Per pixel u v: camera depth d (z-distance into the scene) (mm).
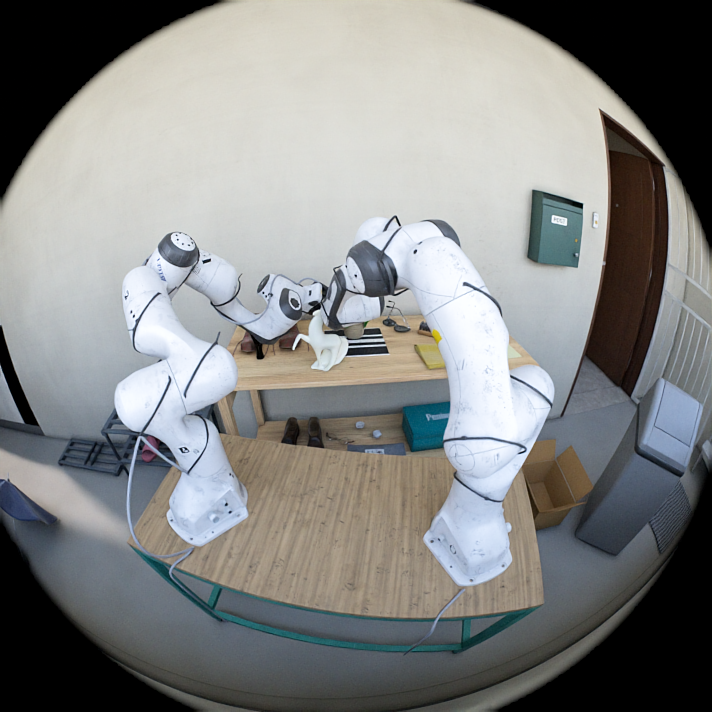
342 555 611
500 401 409
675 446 677
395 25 757
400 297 1431
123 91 755
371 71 910
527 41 692
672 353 1760
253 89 916
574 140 1024
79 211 1038
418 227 545
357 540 644
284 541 639
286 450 887
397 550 616
